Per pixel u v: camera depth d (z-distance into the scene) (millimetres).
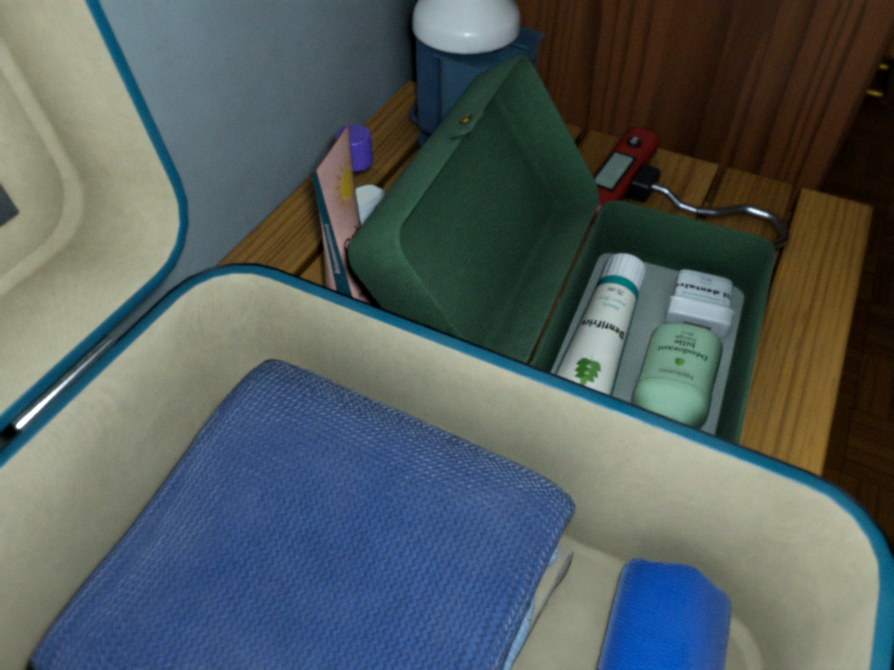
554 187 589
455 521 339
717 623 359
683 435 334
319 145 777
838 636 309
